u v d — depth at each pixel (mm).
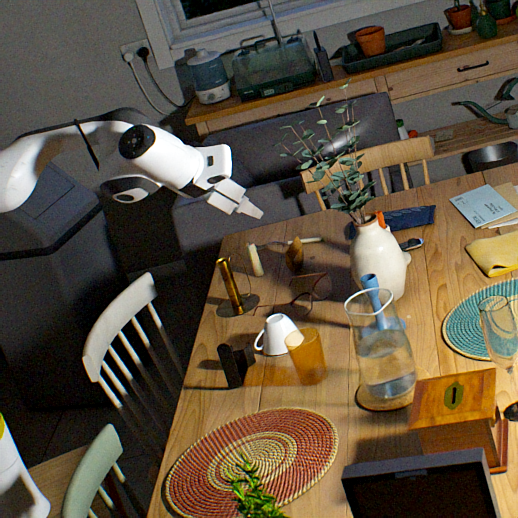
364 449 1956
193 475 2007
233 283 2595
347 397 2127
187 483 1988
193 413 2218
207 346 2469
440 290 2431
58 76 4523
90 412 3899
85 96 4553
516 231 2595
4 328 3888
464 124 4562
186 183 2065
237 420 2140
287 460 1974
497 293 2340
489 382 1846
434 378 1900
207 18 4591
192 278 3492
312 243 2844
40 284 3765
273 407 2162
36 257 3723
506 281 2379
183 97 4563
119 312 2696
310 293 2581
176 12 4581
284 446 2019
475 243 2563
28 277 3767
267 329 2349
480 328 2226
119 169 2020
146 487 3382
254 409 2173
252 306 2592
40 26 4453
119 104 4567
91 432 3770
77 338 3815
